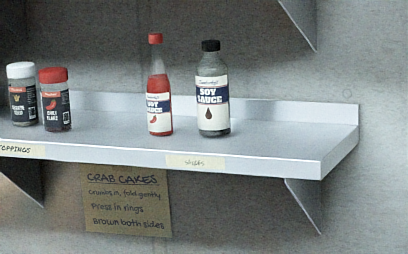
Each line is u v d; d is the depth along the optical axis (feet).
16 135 7.262
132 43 7.563
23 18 7.786
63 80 7.187
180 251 7.832
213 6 7.268
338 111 7.093
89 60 7.724
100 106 7.752
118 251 8.031
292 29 7.101
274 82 7.239
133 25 7.526
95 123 7.446
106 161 6.937
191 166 6.715
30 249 8.328
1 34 7.947
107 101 7.721
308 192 7.060
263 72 7.251
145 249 7.939
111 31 7.601
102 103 7.740
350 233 7.302
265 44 7.197
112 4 7.546
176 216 7.773
